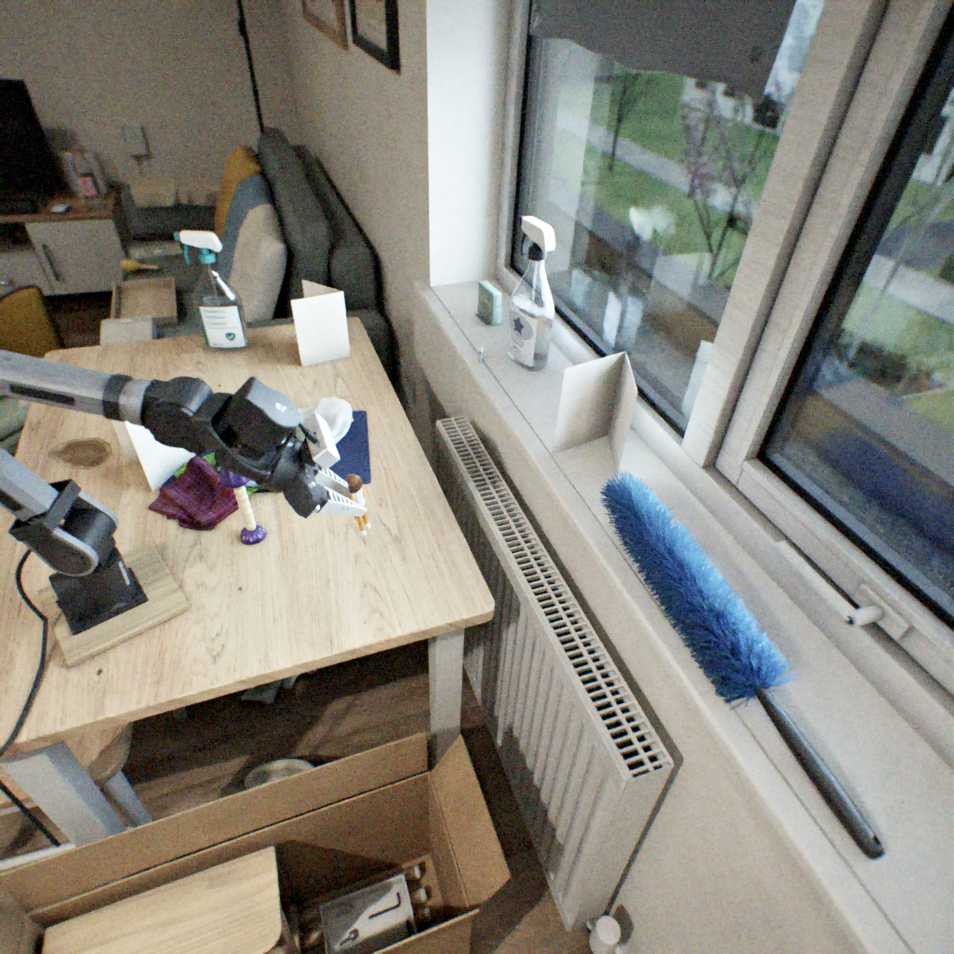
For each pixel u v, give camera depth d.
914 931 0.569
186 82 3.152
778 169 0.734
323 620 0.949
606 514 0.886
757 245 0.782
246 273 2.014
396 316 2.025
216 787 1.489
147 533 1.075
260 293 1.994
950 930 0.571
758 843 0.734
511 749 1.313
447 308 1.484
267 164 2.553
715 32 0.795
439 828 1.154
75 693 0.850
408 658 1.765
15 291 2.534
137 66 3.058
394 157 1.665
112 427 1.299
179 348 1.553
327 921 1.268
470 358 1.309
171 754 1.545
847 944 0.633
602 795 0.887
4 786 0.811
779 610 0.830
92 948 0.975
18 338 2.597
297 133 3.434
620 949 1.209
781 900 0.716
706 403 0.927
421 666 1.747
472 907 0.998
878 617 0.720
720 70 0.801
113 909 1.011
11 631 0.921
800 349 0.791
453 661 1.099
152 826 0.973
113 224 3.031
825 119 0.669
